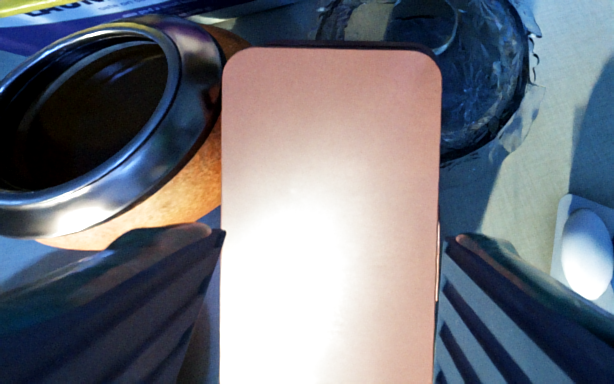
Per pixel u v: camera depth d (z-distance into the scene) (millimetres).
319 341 108
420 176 108
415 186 108
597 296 133
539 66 203
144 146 96
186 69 109
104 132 108
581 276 134
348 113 105
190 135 103
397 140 107
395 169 107
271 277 106
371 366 109
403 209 108
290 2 209
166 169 98
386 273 108
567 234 145
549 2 231
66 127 108
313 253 106
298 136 105
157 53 124
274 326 106
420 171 108
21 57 184
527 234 155
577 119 187
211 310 133
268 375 107
